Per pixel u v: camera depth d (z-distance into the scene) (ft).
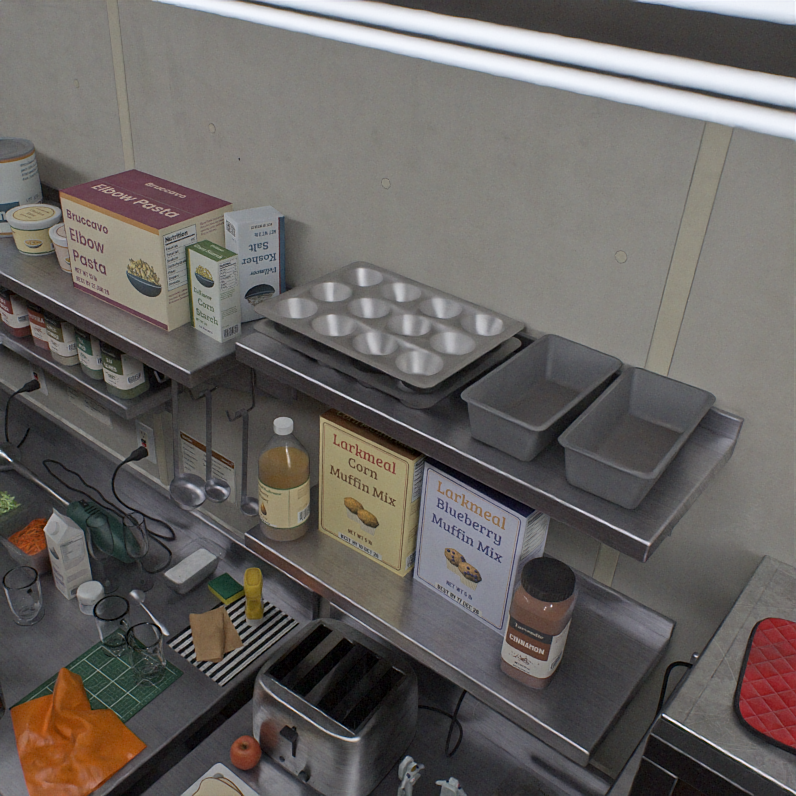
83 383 6.828
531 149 4.172
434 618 4.852
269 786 5.773
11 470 8.421
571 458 3.633
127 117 6.018
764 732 3.231
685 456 3.950
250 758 5.780
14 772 5.770
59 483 8.291
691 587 4.614
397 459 4.720
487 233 4.527
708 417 4.108
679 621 4.757
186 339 5.226
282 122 5.126
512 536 4.417
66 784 5.677
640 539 3.466
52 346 6.989
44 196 7.060
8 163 6.104
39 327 7.091
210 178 5.736
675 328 4.066
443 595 4.990
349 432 4.867
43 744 5.935
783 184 3.522
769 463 4.049
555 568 4.290
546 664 4.356
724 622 3.731
